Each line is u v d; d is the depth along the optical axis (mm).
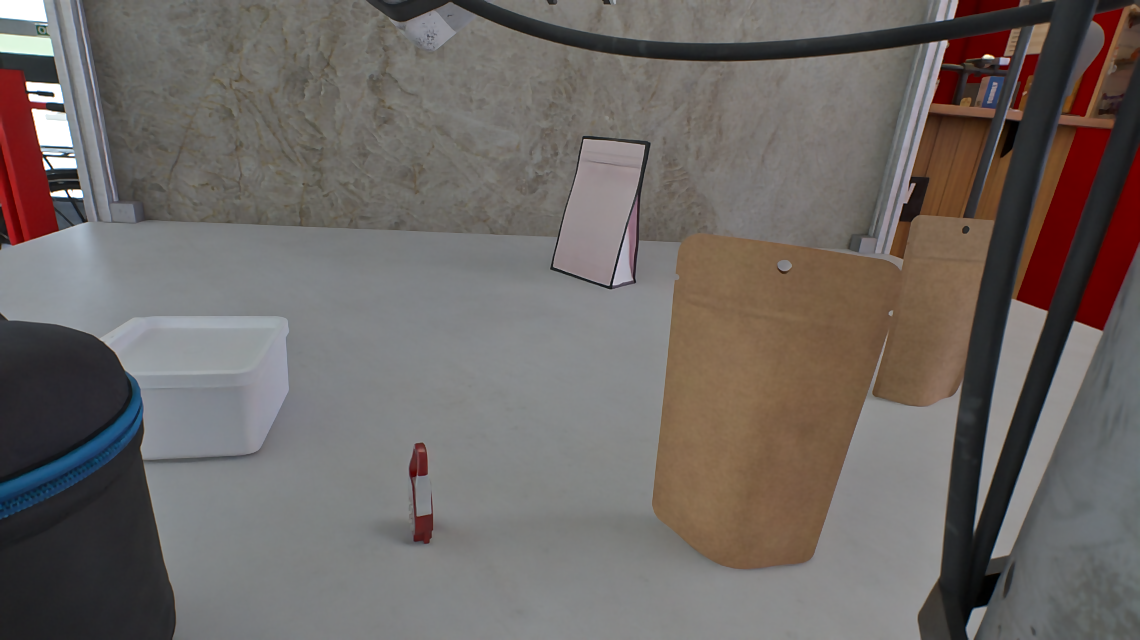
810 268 316
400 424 497
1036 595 104
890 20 1220
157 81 1057
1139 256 99
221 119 1094
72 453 198
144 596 242
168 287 777
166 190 1121
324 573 337
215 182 1130
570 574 351
